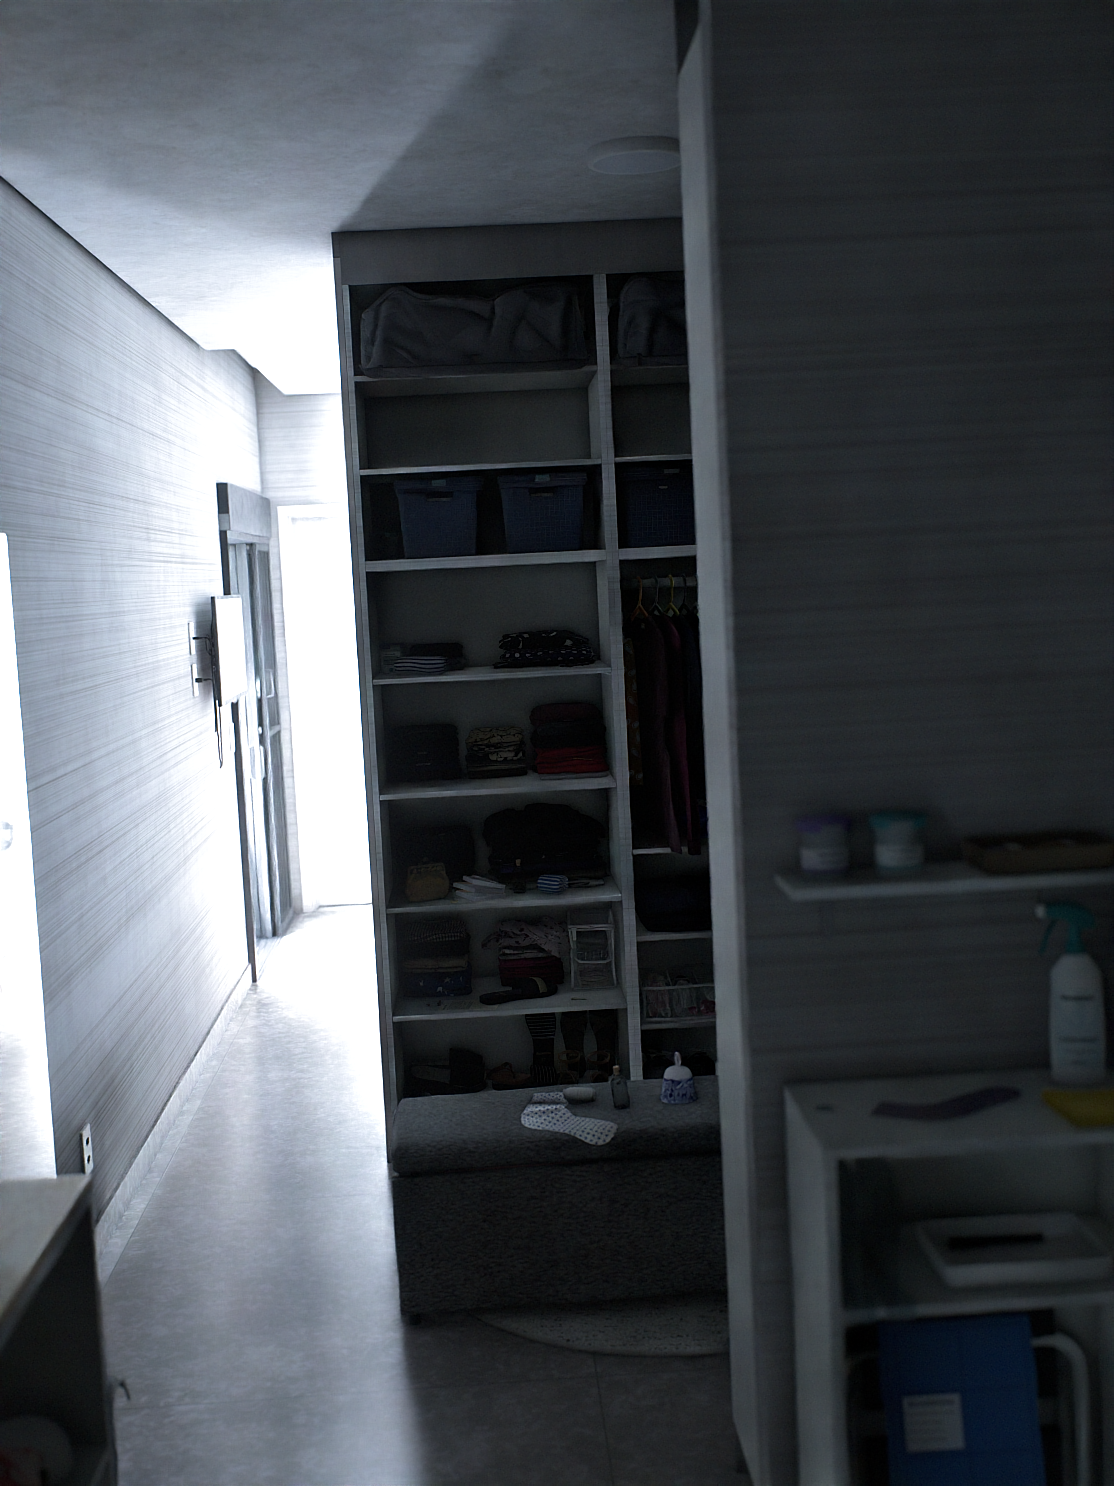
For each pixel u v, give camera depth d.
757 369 2.544
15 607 4.056
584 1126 3.983
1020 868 2.483
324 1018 6.871
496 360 4.870
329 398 8.916
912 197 2.532
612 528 4.976
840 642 2.586
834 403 2.554
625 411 5.389
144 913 5.363
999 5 2.513
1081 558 2.591
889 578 2.581
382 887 5.041
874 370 2.552
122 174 4.086
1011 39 2.518
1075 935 2.543
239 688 7.109
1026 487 2.577
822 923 2.620
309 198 4.434
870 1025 2.641
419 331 4.878
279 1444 3.469
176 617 6.216
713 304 2.610
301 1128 5.487
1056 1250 2.510
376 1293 4.182
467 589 5.417
